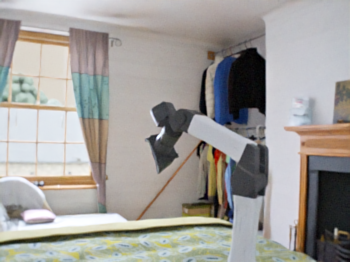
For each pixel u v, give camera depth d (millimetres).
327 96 2653
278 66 3186
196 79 4332
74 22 3588
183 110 900
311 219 2723
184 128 896
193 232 1726
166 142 958
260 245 1528
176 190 4159
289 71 3052
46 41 3613
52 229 1645
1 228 2571
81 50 3515
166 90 4125
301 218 2789
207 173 4167
